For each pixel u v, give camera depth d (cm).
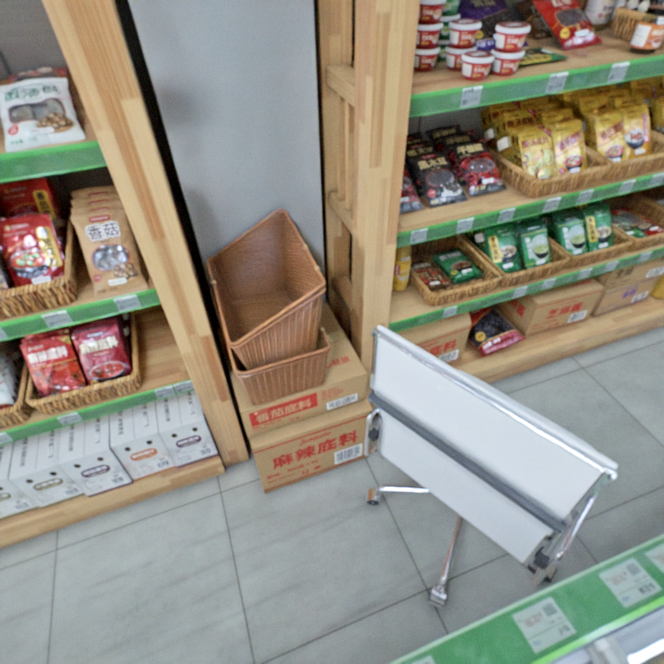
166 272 116.3
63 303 116.6
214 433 168.5
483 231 185.8
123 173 96.9
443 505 173.8
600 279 216.9
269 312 158.9
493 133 164.7
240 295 162.9
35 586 156.5
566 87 125.8
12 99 95.5
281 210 148.2
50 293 113.1
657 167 164.1
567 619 75.3
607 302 223.3
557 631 74.0
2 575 159.3
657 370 219.9
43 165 93.5
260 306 161.4
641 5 139.1
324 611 149.2
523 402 207.6
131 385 145.6
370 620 147.2
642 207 218.7
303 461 171.7
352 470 184.7
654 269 218.0
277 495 177.7
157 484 173.5
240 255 154.0
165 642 144.1
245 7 110.7
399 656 140.4
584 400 207.9
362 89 108.2
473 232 192.4
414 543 164.0
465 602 150.5
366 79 104.8
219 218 144.9
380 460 187.7
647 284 226.9
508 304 225.1
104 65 83.5
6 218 124.3
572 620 75.2
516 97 122.2
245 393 150.8
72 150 93.5
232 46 115.1
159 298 124.4
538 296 207.3
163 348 160.1
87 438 154.0
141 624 147.7
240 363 159.2
